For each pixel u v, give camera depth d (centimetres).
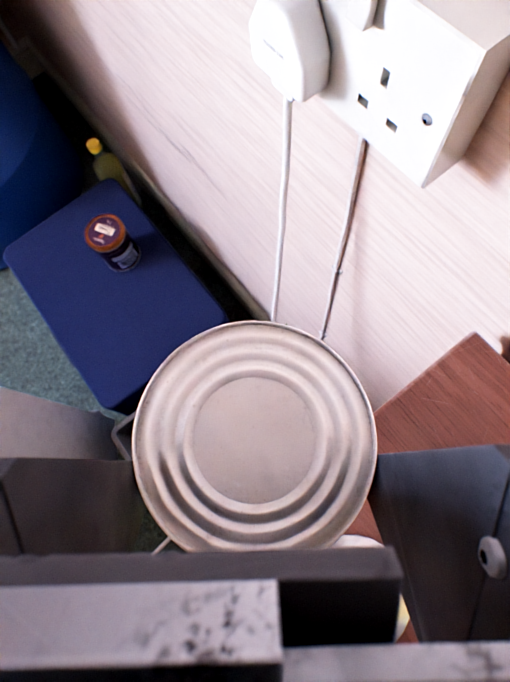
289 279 73.0
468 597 7.9
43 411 85.5
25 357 128.2
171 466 13.6
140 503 14.2
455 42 17.3
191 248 133.6
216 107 51.2
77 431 97.7
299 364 14.3
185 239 134.6
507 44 17.4
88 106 135.8
